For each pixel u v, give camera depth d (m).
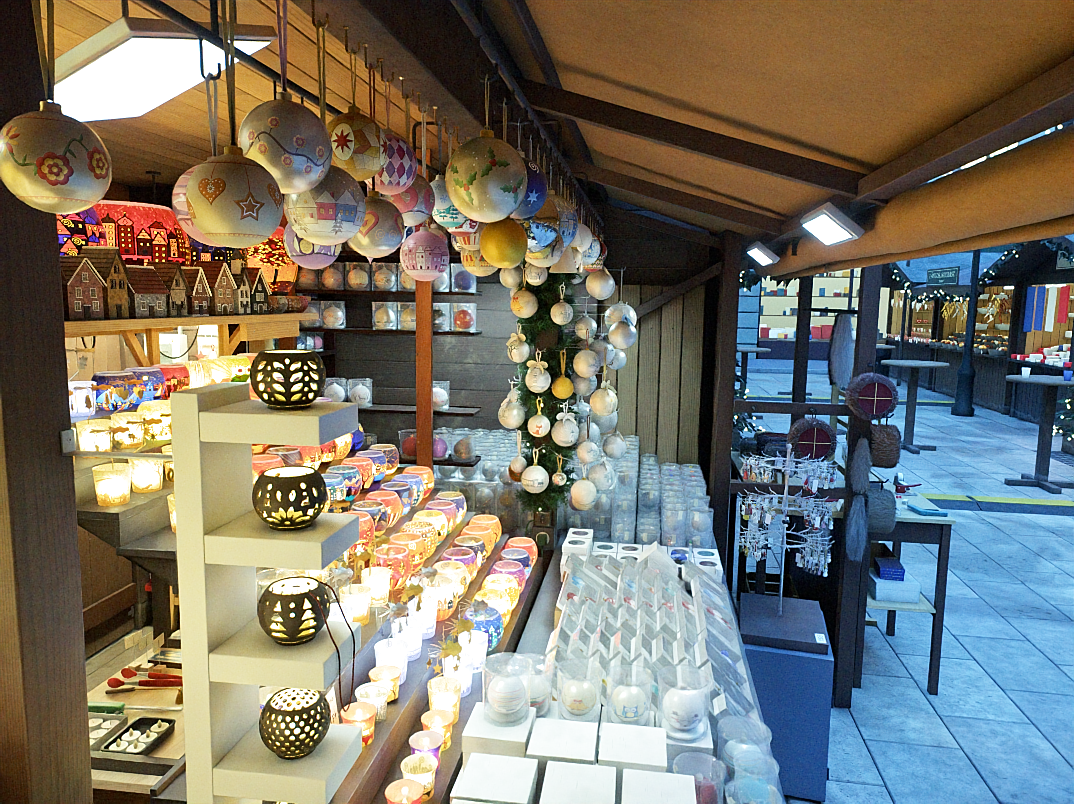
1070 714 3.483
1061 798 2.893
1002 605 4.715
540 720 1.383
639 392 3.801
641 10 1.123
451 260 3.803
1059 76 0.802
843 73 1.101
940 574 3.541
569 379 2.682
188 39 1.175
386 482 2.464
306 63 1.809
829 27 0.961
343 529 0.970
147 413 1.923
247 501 1.027
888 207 1.553
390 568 1.923
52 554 0.939
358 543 1.982
